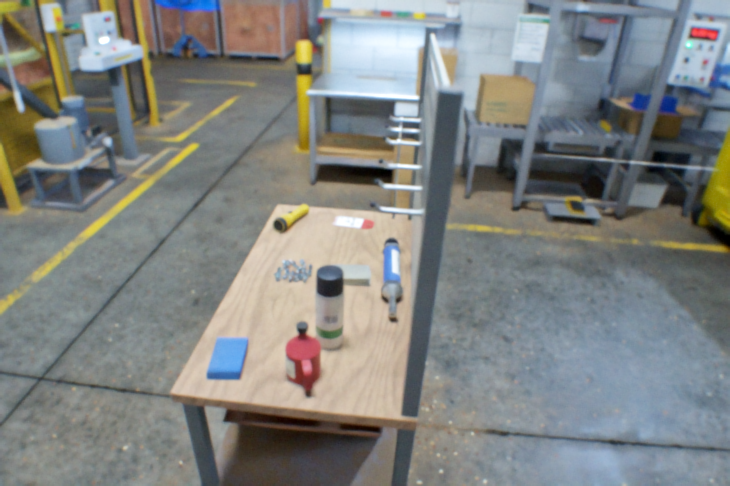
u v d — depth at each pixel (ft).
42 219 11.264
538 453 6.209
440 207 2.373
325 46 13.974
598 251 10.918
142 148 15.761
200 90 23.155
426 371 7.461
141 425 6.353
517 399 7.015
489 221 12.024
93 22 12.401
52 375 7.030
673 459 6.139
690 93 13.655
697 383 7.359
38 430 6.171
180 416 6.520
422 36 13.720
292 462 4.108
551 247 10.998
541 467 6.026
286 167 14.677
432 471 5.945
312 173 13.430
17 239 10.415
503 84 11.972
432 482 5.812
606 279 9.907
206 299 8.833
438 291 9.334
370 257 4.846
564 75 13.826
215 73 26.853
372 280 4.494
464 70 14.065
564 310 8.936
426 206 2.383
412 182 5.355
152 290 9.001
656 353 7.957
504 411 6.813
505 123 12.468
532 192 13.702
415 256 3.983
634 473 5.957
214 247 10.446
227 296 4.194
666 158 14.072
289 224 5.236
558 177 14.853
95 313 8.338
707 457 6.162
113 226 11.092
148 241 10.560
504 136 12.263
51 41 12.064
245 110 20.193
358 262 4.756
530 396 7.072
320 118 19.491
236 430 4.370
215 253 10.233
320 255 4.844
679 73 10.510
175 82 24.592
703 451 6.247
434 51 3.585
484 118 12.451
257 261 4.703
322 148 13.543
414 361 2.891
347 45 14.061
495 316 8.715
